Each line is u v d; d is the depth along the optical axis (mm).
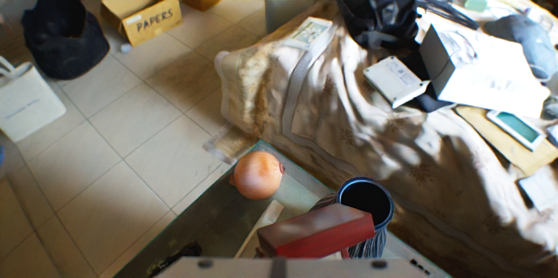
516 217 744
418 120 878
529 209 762
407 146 901
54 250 1141
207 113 1594
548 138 877
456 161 836
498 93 910
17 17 2239
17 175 1343
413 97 940
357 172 1099
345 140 1048
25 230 1182
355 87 990
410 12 1076
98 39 1735
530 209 762
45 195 1287
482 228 822
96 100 1644
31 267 1090
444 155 854
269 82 1169
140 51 1905
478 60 891
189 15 2158
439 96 917
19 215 1221
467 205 850
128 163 1401
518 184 804
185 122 1555
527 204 770
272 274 96
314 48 1077
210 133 1515
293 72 1068
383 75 968
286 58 1083
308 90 1053
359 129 973
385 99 945
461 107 971
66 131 1510
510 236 753
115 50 1915
